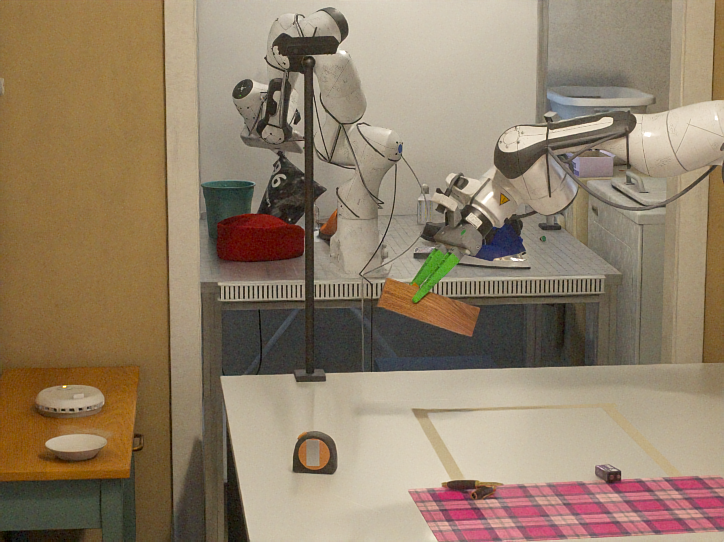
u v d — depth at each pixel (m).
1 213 3.900
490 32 5.964
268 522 2.900
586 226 6.017
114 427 3.492
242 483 3.100
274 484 3.095
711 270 4.063
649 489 3.064
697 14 3.943
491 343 6.845
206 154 5.939
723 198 4.036
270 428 3.434
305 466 3.148
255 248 5.205
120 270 3.944
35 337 3.954
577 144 3.205
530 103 6.019
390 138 4.995
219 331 4.971
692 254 4.038
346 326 6.784
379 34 5.928
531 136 3.241
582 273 5.052
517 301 5.042
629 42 6.689
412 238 5.601
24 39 3.839
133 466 3.963
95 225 3.922
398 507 2.975
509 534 2.840
